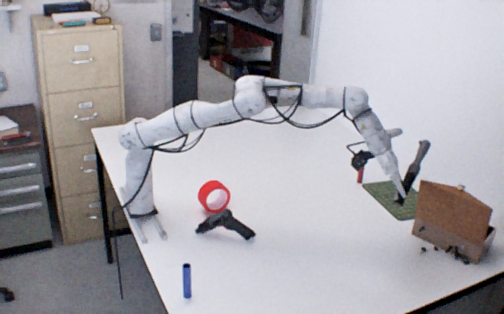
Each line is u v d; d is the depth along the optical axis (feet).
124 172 6.514
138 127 4.912
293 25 11.654
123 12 10.005
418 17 6.499
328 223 5.633
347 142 7.901
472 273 4.834
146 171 5.189
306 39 11.223
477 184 5.990
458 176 6.281
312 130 8.296
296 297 4.433
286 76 12.358
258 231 5.410
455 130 6.218
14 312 7.538
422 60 6.578
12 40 9.145
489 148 5.733
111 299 8.079
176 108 4.802
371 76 7.673
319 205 6.002
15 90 9.588
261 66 23.027
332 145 7.750
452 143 6.302
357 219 5.742
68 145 8.561
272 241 5.247
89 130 8.639
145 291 8.342
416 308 4.333
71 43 7.835
